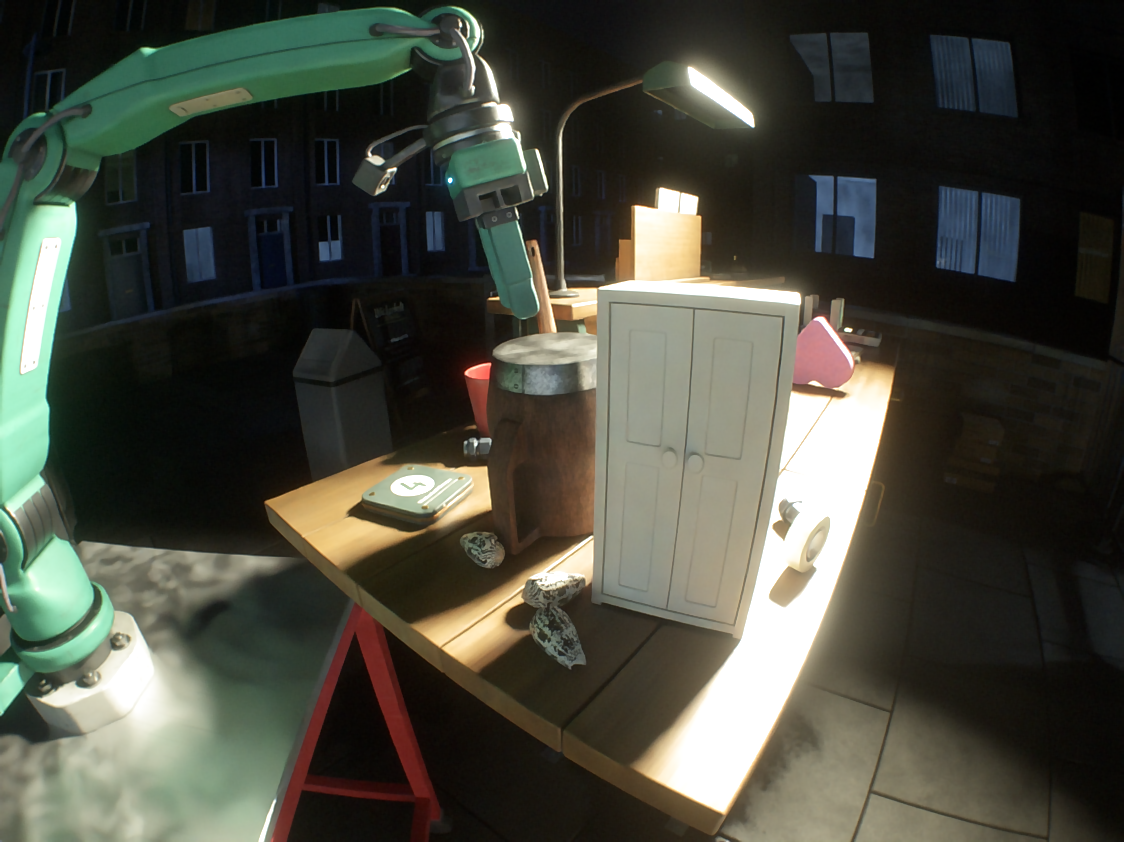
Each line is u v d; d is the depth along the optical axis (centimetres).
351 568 43.1
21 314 25.5
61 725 30.4
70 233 29.0
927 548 187.2
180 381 518.7
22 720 29.4
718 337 28.2
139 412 406.8
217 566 62.9
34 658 29.2
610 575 37.3
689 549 33.5
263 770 34.0
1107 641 103.9
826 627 136.8
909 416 285.8
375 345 332.5
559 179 78.8
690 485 32.0
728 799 21.6
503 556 42.6
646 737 26.4
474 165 31.2
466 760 113.9
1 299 23.1
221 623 51.8
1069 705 88.7
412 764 80.1
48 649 30.4
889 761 97.3
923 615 148.6
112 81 21.9
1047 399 216.4
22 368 27.5
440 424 356.2
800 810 90.8
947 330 252.5
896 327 277.1
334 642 51.7
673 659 32.5
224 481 268.7
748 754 24.3
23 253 23.3
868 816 83.8
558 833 93.4
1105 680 89.3
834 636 147.8
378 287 628.9
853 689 124.6
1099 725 75.7
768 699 28.1
